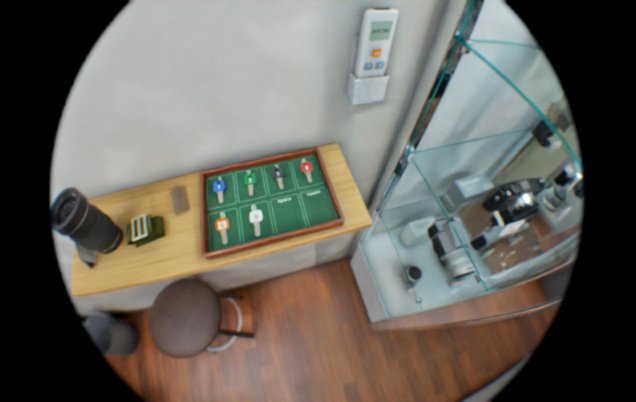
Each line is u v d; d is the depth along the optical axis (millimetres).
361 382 1147
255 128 443
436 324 575
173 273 378
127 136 369
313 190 461
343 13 311
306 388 1131
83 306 1019
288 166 492
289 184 468
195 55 303
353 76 386
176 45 284
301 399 1103
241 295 1377
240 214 432
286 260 1182
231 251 384
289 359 1204
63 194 310
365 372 1172
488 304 383
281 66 356
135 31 249
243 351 1218
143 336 1224
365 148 591
